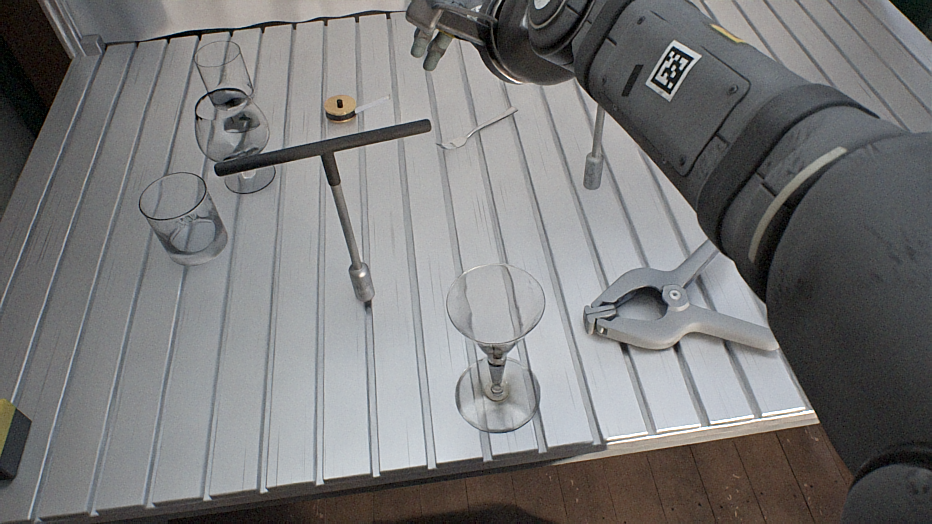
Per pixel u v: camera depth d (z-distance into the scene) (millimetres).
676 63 264
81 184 976
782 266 194
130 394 749
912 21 1655
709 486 1421
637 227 882
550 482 1441
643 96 278
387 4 1239
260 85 1114
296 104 1077
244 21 1226
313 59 1157
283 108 1072
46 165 1006
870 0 1221
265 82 1119
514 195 927
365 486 729
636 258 848
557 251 860
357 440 705
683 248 871
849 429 183
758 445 1475
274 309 832
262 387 749
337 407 730
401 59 1146
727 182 224
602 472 1450
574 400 725
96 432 720
